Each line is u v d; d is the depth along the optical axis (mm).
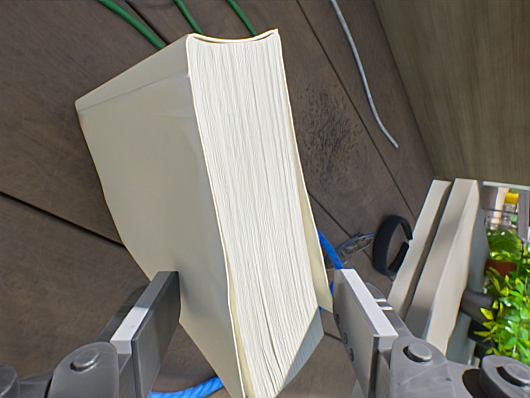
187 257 93
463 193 744
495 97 439
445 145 588
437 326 694
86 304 210
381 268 515
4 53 163
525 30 344
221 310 79
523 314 710
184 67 59
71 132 189
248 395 92
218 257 74
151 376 79
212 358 101
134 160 111
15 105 169
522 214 4372
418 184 632
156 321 83
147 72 76
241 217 72
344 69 384
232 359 82
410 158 580
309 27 327
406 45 439
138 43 209
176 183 82
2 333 180
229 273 74
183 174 76
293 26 310
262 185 76
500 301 773
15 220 176
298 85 329
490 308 770
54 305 197
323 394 475
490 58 393
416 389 56
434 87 480
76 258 202
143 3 207
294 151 84
